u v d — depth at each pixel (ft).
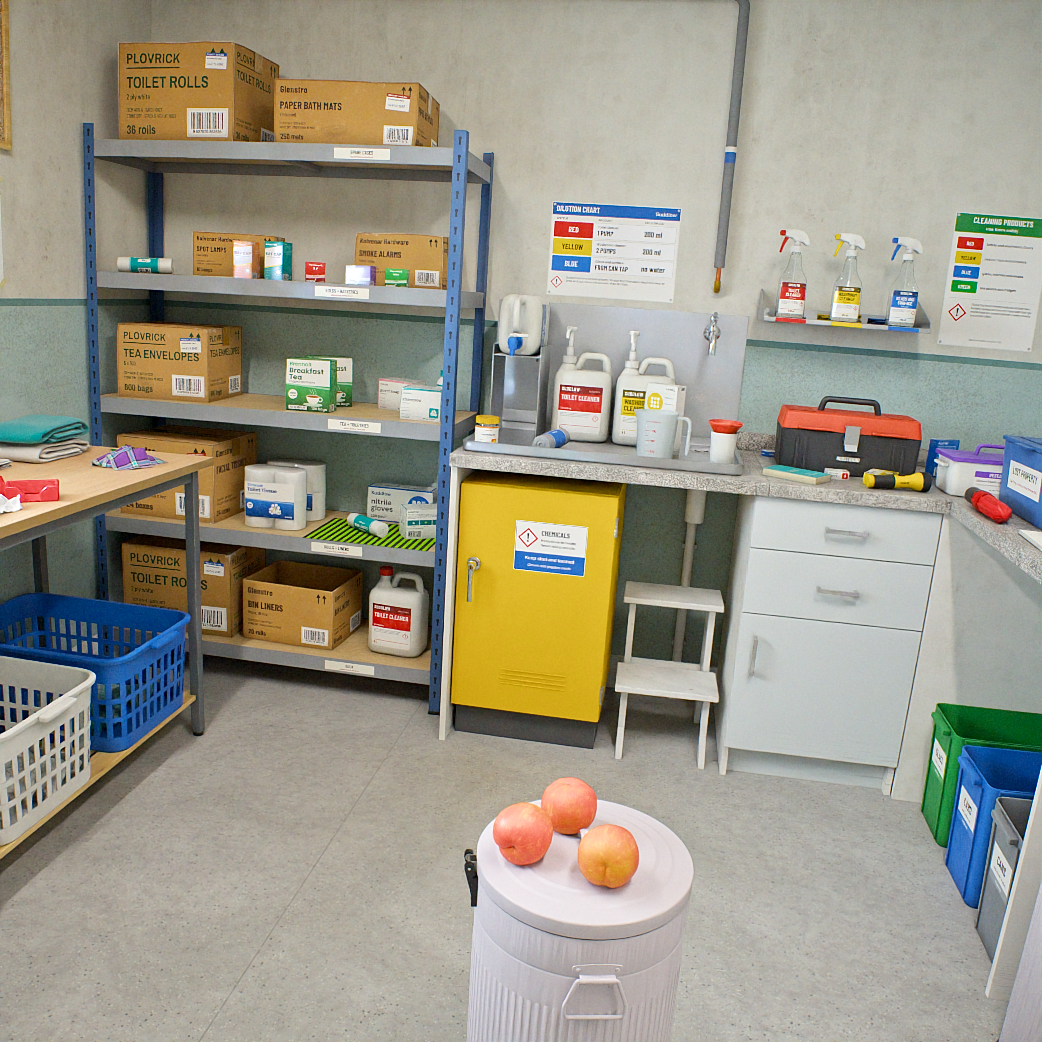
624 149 9.474
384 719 9.583
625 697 9.150
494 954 4.085
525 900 3.936
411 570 10.916
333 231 10.165
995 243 9.077
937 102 8.881
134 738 7.770
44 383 8.949
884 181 9.129
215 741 8.856
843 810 8.344
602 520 8.554
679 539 10.302
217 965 5.902
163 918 6.305
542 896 3.953
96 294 9.340
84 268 9.369
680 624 10.338
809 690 8.483
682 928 4.148
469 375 10.278
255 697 9.872
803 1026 5.701
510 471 8.420
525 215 9.790
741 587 8.670
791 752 8.647
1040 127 8.772
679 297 9.719
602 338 9.936
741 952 6.372
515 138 9.627
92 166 9.042
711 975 6.127
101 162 9.432
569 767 8.845
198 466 8.181
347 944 6.204
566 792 4.335
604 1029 3.961
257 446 10.888
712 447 8.440
